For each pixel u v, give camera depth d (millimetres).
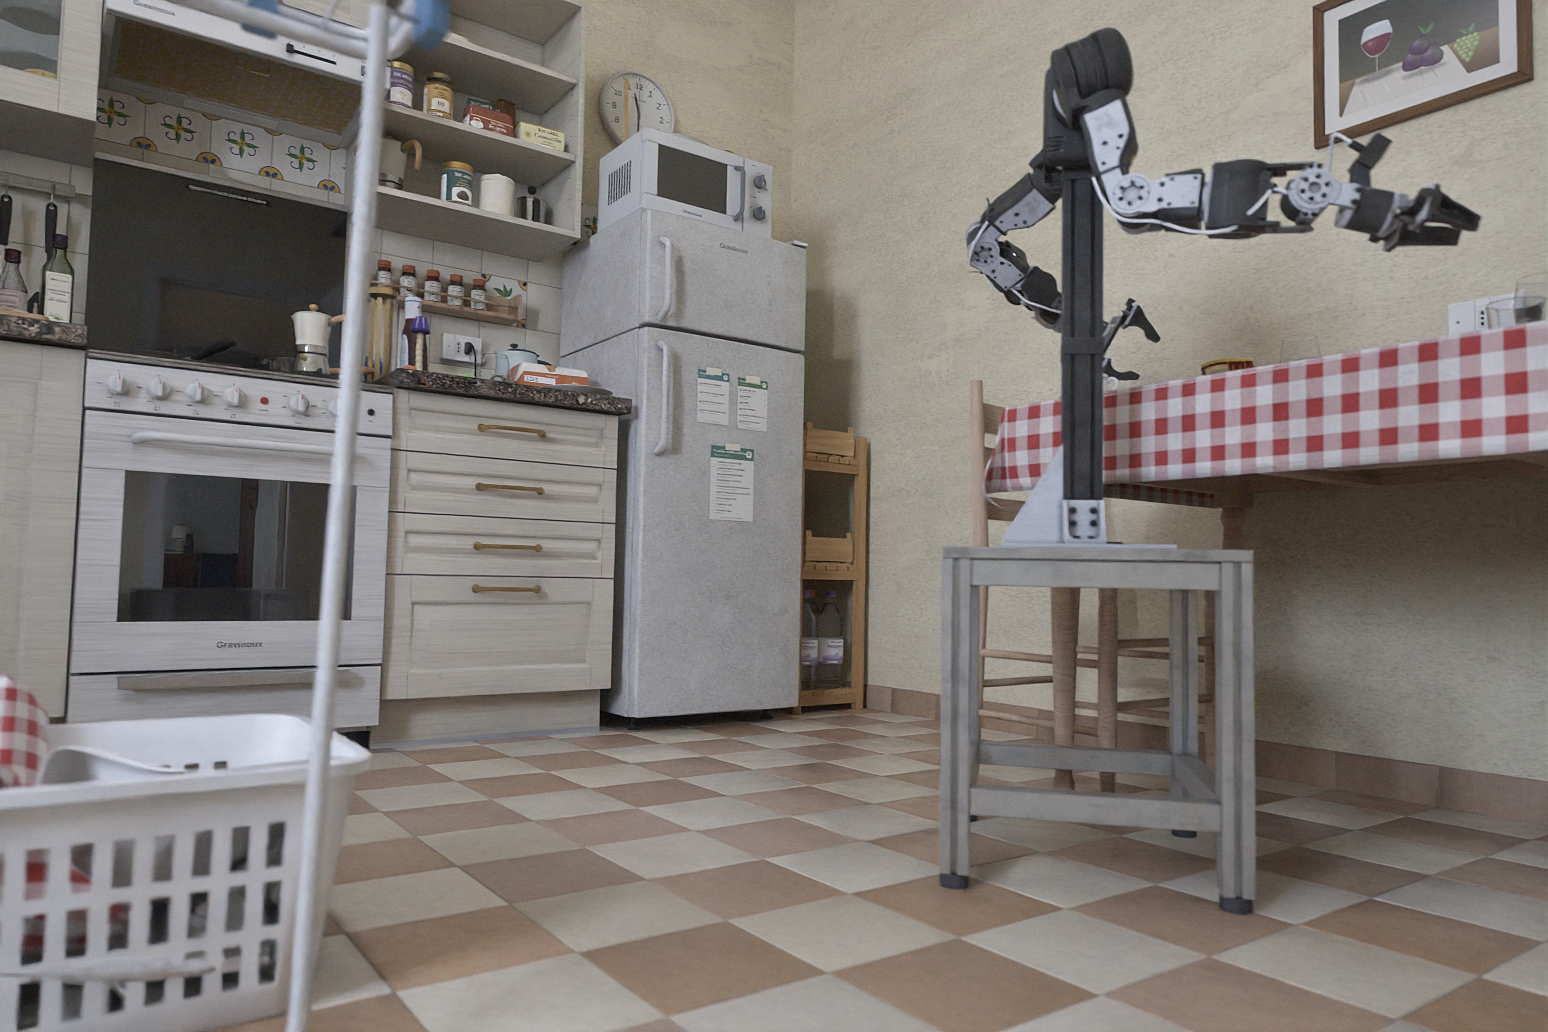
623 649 2777
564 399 2621
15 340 1995
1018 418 1930
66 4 2263
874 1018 980
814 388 3695
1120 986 1072
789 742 2632
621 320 2884
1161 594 2517
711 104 3670
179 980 906
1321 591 2205
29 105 2218
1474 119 2010
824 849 1592
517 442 2591
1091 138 1443
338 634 815
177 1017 908
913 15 3360
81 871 970
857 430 3488
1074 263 1606
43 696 1994
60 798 831
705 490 2847
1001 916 1289
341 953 1120
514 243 3073
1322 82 2240
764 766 2288
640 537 2735
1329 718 2178
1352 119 2192
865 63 3550
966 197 3124
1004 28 3031
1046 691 2787
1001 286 1921
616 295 2917
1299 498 2253
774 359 3004
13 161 2465
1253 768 1319
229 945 927
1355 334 2174
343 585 814
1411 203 1263
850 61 3618
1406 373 1383
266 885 1106
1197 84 2506
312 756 816
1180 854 1606
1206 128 2480
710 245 2885
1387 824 1840
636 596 2732
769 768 2265
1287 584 2265
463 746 2473
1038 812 1379
